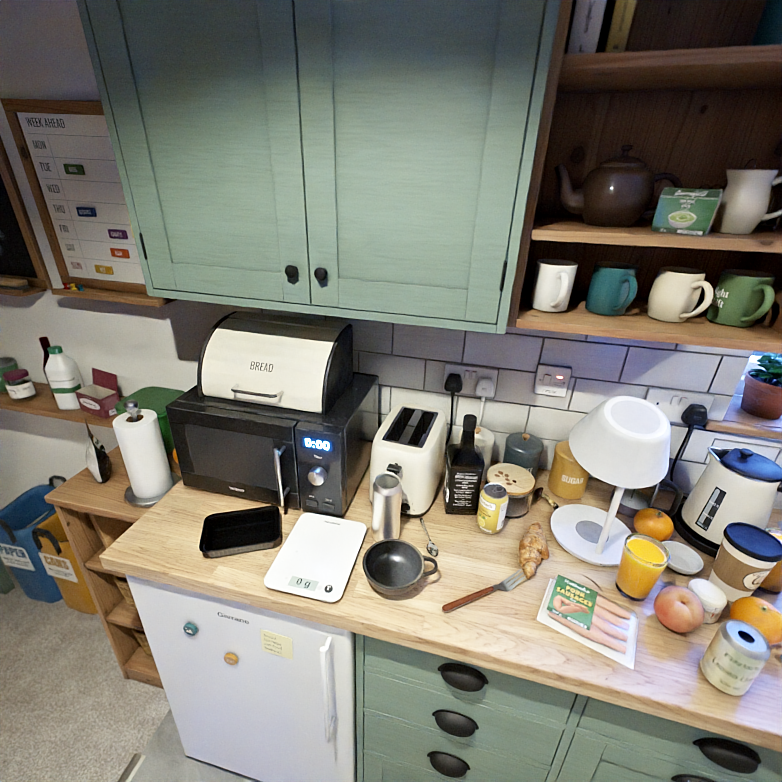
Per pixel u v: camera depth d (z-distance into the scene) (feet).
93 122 3.872
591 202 2.727
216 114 2.621
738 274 2.886
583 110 2.995
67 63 3.735
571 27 2.348
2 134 4.169
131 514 3.813
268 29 2.350
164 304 4.322
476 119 2.309
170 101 2.654
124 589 4.700
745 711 2.425
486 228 2.508
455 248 2.616
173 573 3.089
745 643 2.379
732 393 3.552
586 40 2.327
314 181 2.629
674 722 2.675
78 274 4.631
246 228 2.886
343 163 2.563
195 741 4.323
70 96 3.851
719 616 2.923
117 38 2.558
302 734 3.742
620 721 2.793
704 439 3.769
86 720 4.926
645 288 3.374
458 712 3.185
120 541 3.335
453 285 2.715
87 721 4.917
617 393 3.776
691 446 3.823
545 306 2.990
